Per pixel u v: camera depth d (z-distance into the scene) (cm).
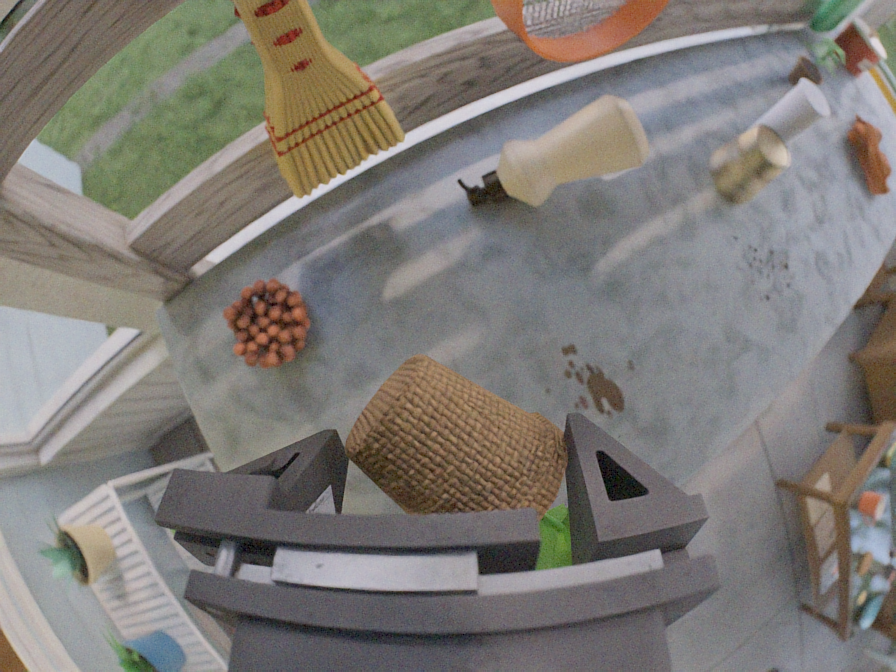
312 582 6.6
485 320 38.9
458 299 39.1
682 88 41.4
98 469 94.6
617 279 39.2
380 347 38.8
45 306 32.6
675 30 39.5
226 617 6.5
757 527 121.2
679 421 37.9
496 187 36.5
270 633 5.8
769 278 39.1
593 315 38.9
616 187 40.1
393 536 7.1
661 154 40.4
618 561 6.8
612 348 38.6
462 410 11.7
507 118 40.8
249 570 7.2
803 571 117.6
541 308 39.0
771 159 31.2
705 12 36.1
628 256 39.4
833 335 127.6
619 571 6.6
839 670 104.7
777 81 42.0
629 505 9.4
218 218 35.1
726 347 38.5
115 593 58.3
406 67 30.1
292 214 40.1
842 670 104.3
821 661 108.4
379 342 38.8
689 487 123.7
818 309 38.7
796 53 43.0
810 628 113.0
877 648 102.1
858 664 102.6
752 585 118.5
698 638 116.8
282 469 10.9
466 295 39.1
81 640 48.2
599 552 9.2
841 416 124.3
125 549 59.5
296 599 6.1
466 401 12.0
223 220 35.9
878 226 39.8
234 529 7.3
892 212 40.2
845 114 41.9
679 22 37.6
